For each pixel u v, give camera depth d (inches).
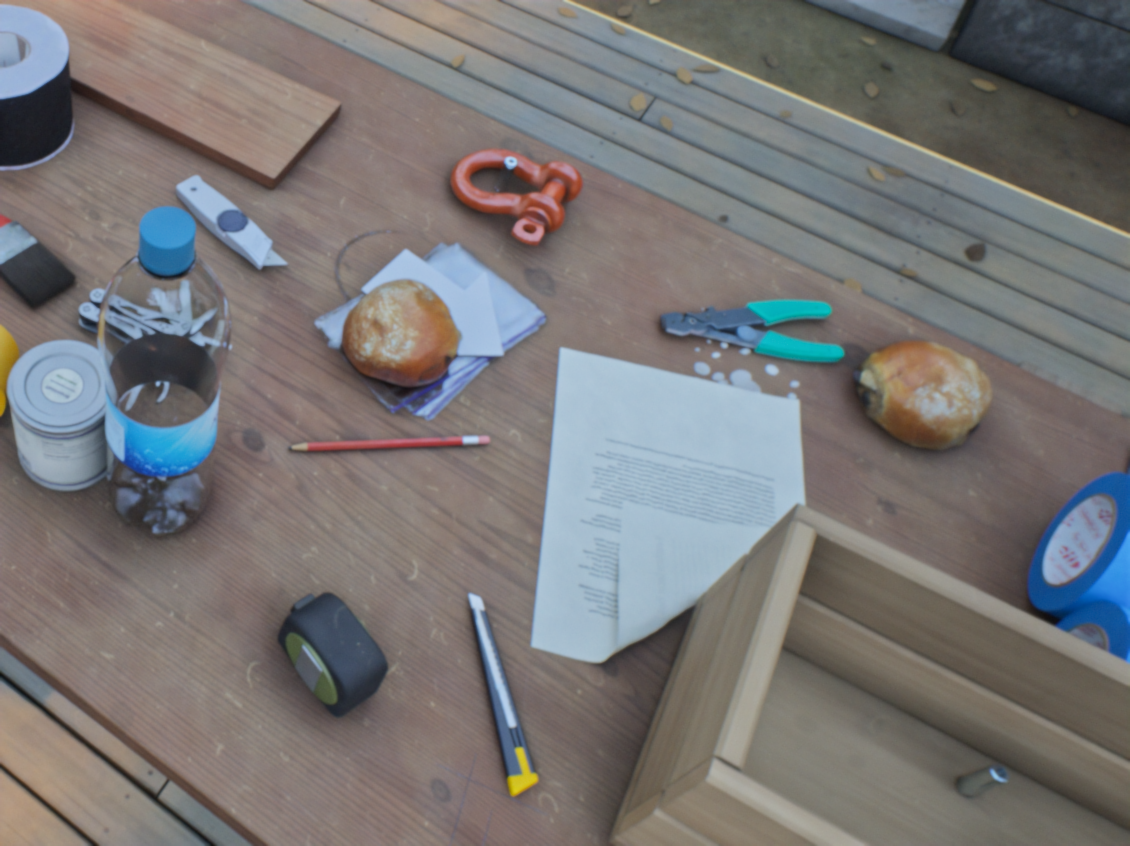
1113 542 31.60
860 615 29.47
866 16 99.65
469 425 38.21
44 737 61.26
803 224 85.39
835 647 30.93
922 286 81.88
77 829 59.55
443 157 46.03
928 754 30.61
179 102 46.66
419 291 38.38
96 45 48.77
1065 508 35.14
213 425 31.56
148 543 35.34
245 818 30.47
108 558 35.01
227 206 43.18
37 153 45.12
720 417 38.51
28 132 43.99
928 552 35.65
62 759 60.57
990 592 34.86
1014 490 37.07
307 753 31.54
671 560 35.08
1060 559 34.61
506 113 92.31
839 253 83.68
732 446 37.79
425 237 43.36
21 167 45.24
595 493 36.67
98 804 59.22
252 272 42.13
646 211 44.41
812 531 28.16
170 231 25.55
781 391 39.30
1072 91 93.51
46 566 34.81
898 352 37.98
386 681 32.82
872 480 37.20
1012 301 81.18
